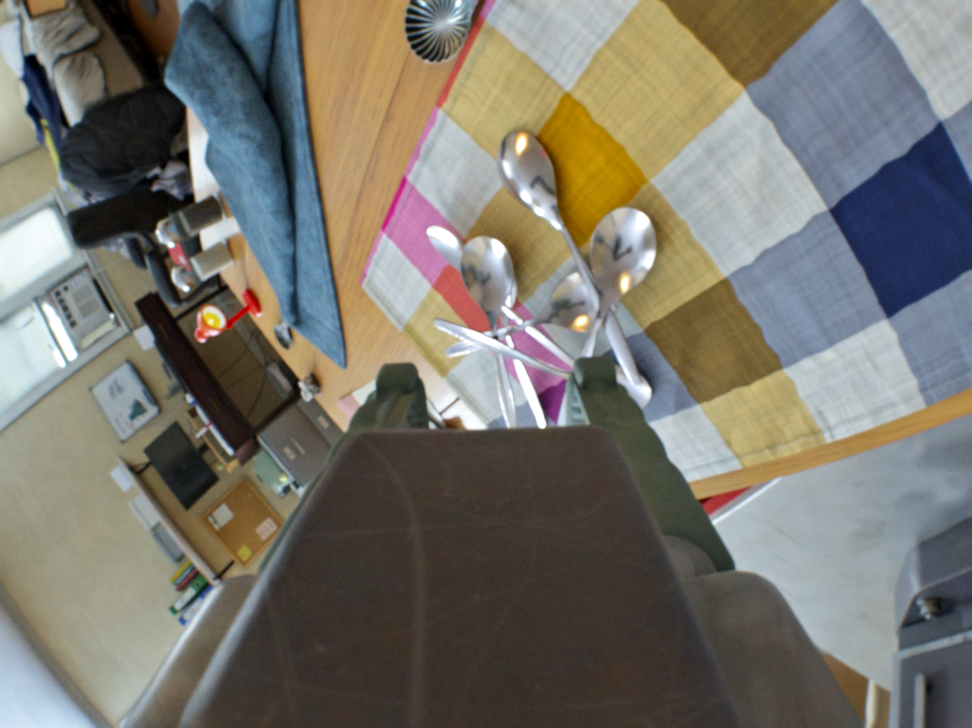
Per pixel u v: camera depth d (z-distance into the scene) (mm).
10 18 1181
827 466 262
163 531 1854
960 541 189
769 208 127
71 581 1542
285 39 206
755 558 366
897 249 102
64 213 2130
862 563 280
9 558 1350
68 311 1948
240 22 193
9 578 1311
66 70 1216
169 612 1818
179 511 2086
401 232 256
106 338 2140
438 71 174
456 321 275
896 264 105
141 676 1567
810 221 119
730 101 114
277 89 238
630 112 138
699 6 101
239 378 2619
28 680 1047
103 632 1544
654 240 158
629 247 171
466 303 259
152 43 1640
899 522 237
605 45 127
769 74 101
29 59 1170
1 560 1314
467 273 214
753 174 124
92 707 1320
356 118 221
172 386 2246
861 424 143
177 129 1552
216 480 2127
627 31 120
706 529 70
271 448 2091
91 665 1424
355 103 214
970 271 86
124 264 2373
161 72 1734
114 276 2303
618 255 176
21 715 861
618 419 117
